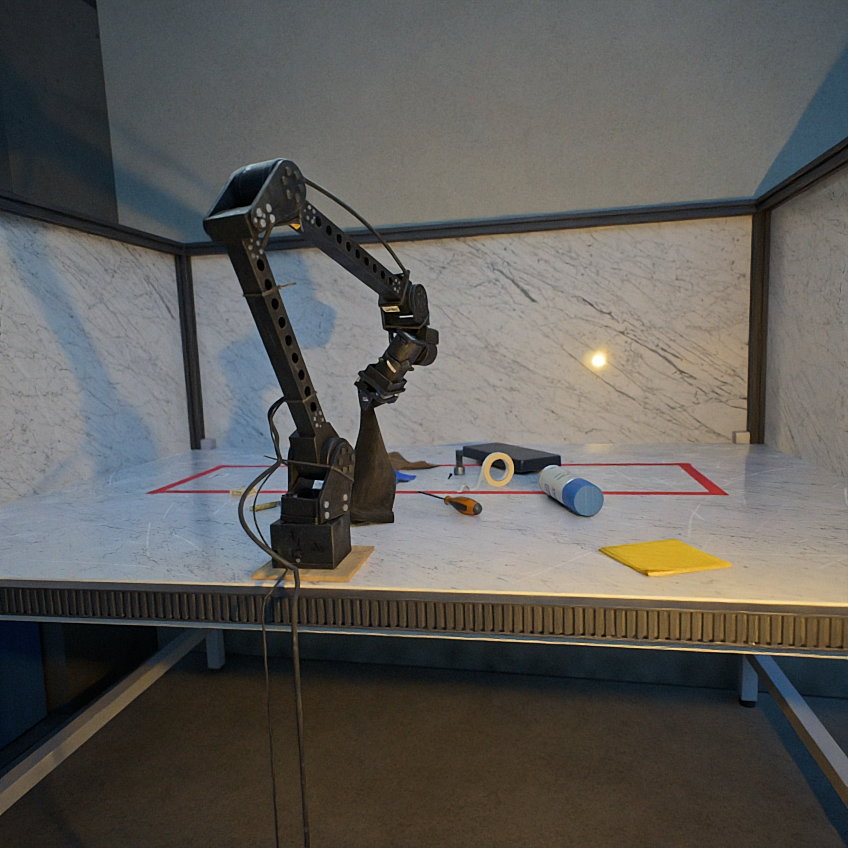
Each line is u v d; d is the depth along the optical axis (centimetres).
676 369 199.3
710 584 83.7
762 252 188.1
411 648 235.8
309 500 92.3
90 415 178.7
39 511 141.1
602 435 205.8
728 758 178.8
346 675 232.0
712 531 106.9
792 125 189.7
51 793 175.7
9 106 192.8
